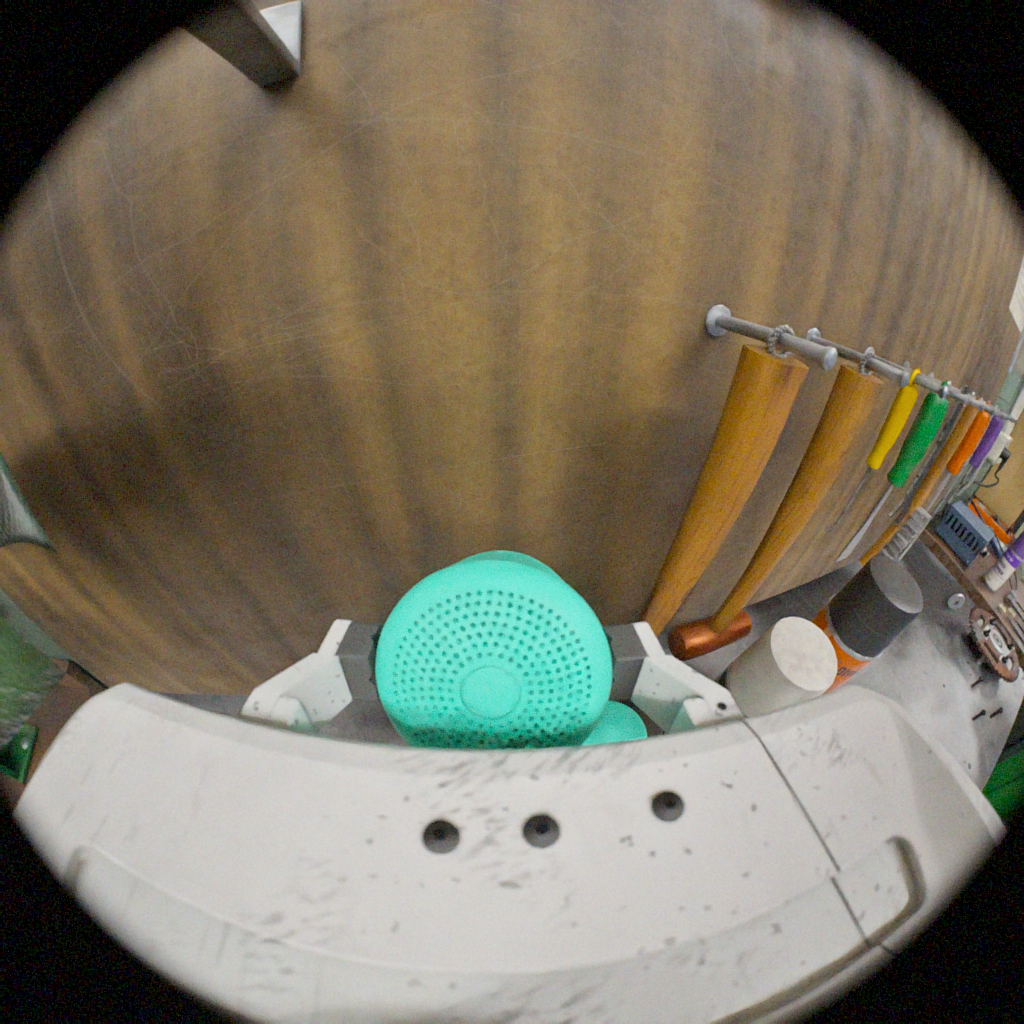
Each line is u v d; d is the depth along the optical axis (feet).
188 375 0.375
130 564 0.532
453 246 0.376
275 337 0.388
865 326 0.552
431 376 0.483
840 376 0.479
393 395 0.488
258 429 0.461
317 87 0.202
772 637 0.612
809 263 0.448
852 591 0.635
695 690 0.254
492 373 0.501
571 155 0.320
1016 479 1.663
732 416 0.463
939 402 0.557
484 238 0.377
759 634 1.297
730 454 0.484
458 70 0.227
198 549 0.562
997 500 1.937
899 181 0.312
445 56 0.211
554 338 0.485
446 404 0.516
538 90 0.257
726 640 0.962
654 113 0.284
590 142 0.310
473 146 0.297
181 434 0.422
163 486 0.461
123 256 0.237
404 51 0.197
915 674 1.020
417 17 0.166
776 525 0.698
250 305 0.351
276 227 0.302
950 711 0.823
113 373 0.322
